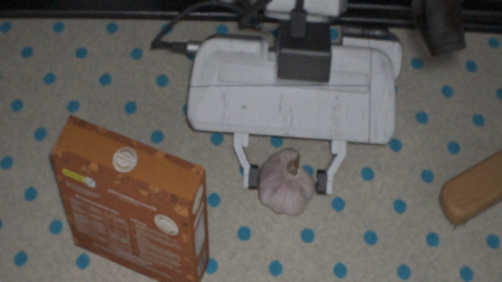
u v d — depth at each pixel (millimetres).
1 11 924
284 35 673
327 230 843
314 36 674
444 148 887
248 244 836
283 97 800
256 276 820
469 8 935
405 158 881
